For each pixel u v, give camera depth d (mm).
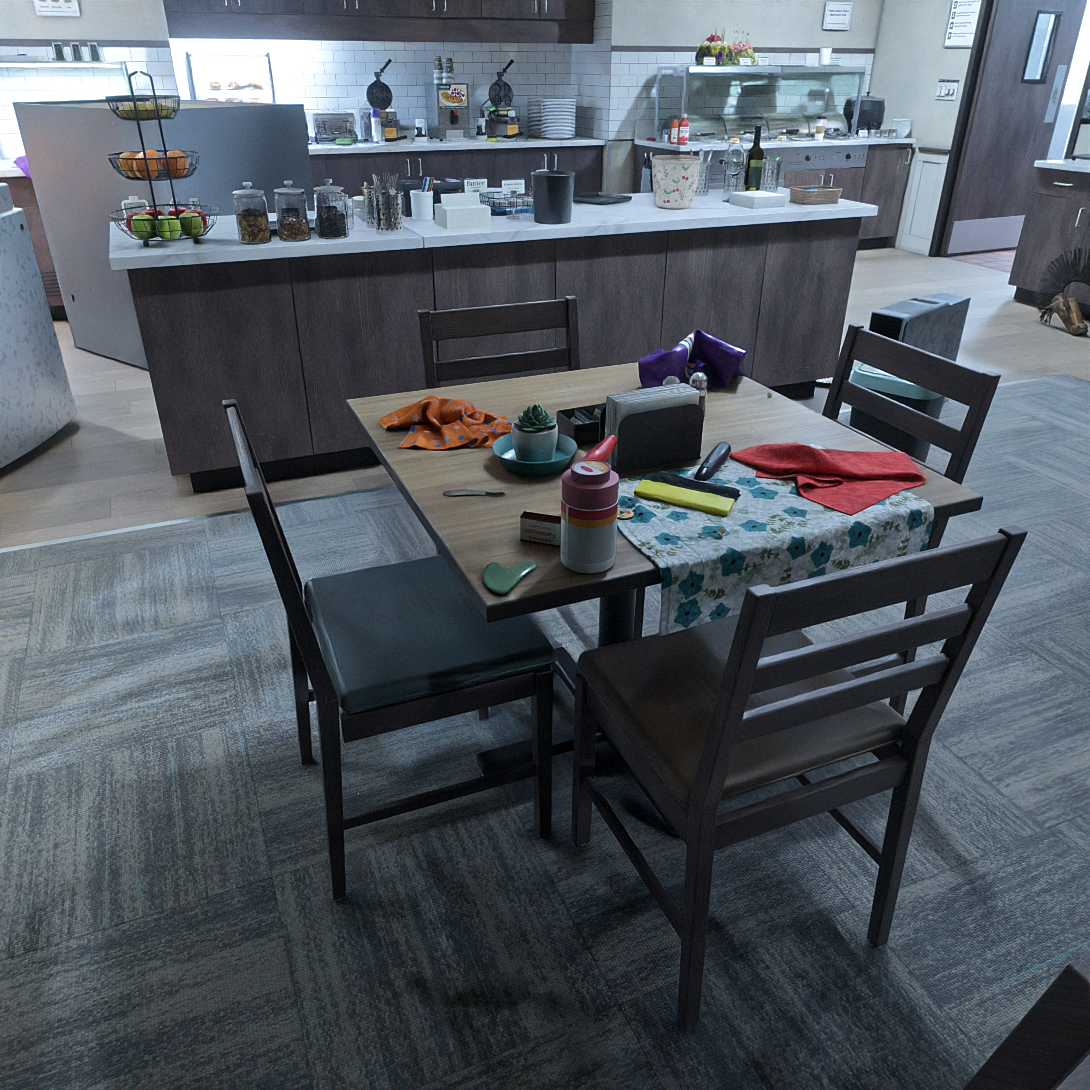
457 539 1355
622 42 6536
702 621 1347
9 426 3359
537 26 6535
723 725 1134
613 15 6425
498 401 1905
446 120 6580
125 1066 1394
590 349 3553
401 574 1811
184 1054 1411
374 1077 1381
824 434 1744
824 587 1049
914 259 7126
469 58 6820
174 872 1727
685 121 6354
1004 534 1152
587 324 3497
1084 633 2463
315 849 1779
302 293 3018
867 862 1755
